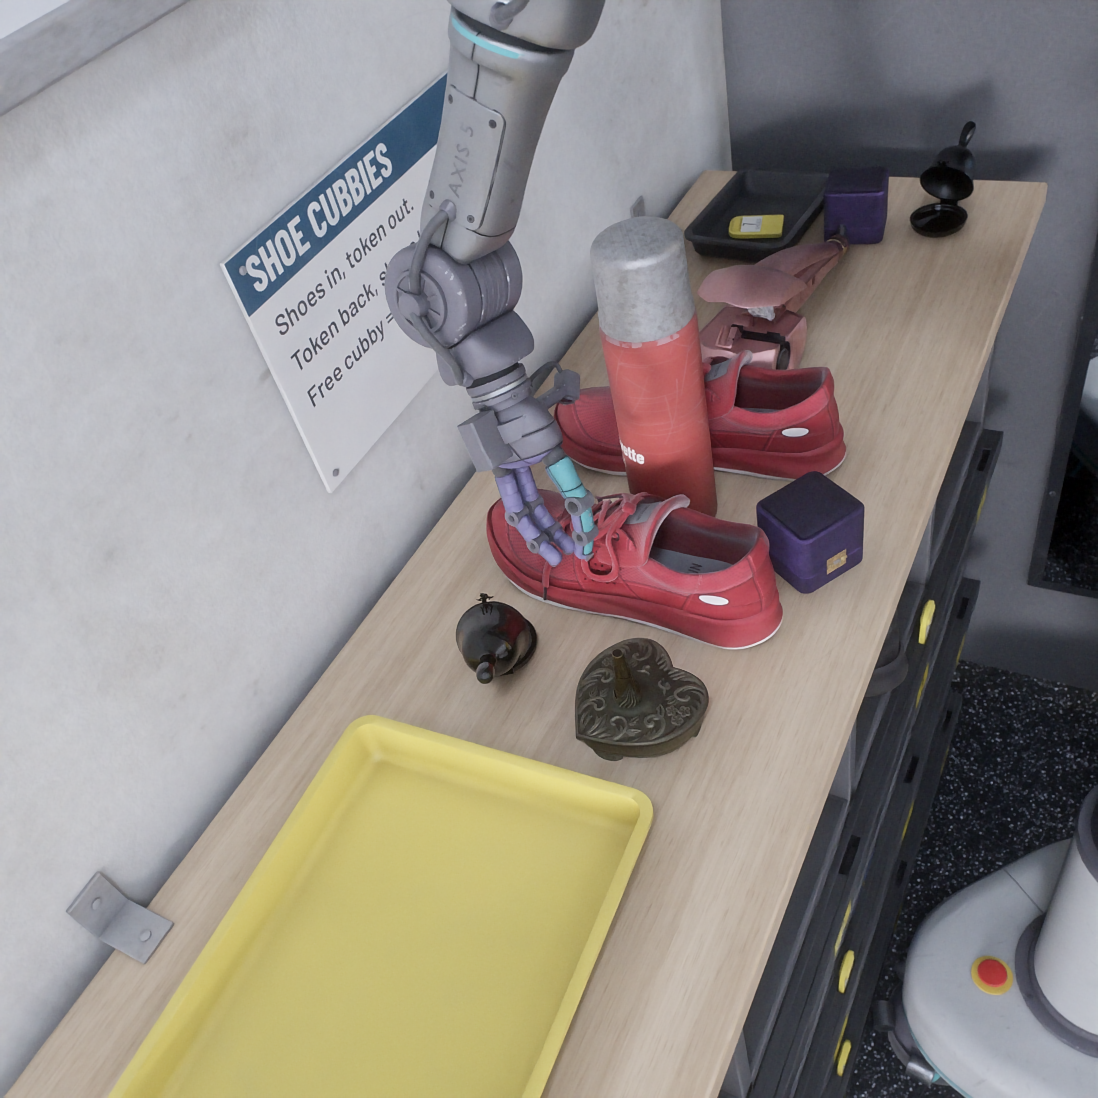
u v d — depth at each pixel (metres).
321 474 0.775
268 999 0.624
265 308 0.688
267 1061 0.598
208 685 0.724
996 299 0.962
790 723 0.689
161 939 0.670
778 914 0.607
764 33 1.199
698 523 0.748
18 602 0.578
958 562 1.185
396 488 0.871
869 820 0.989
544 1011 0.586
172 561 0.671
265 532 0.742
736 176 1.170
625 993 0.588
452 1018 0.594
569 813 0.670
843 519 0.728
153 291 0.613
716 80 1.277
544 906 0.630
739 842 0.638
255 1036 0.610
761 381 0.854
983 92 1.136
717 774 0.674
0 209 0.521
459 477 0.954
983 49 1.105
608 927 0.583
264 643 0.766
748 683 0.719
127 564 0.639
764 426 0.814
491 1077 0.567
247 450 0.709
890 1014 1.383
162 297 0.619
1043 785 1.686
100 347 0.589
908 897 1.604
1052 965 1.159
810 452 0.826
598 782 0.647
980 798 1.692
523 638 0.732
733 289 0.862
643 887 0.630
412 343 0.838
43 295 0.552
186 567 0.683
